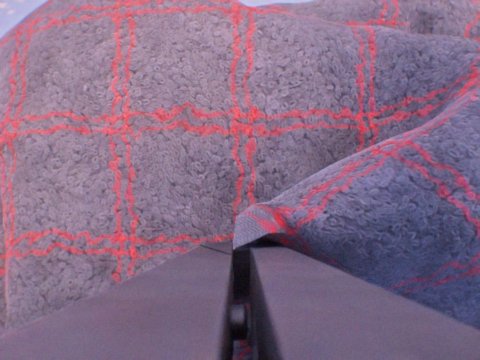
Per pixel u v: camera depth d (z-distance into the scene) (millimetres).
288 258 85
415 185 98
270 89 122
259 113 122
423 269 105
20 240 124
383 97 125
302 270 70
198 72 124
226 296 53
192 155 123
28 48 137
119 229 127
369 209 99
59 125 129
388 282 110
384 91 125
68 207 126
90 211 126
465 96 110
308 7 146
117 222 127
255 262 80
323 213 101
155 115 125
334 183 104
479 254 101
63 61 132
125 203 127
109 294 53
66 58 132
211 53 124
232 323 78
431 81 121
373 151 105
